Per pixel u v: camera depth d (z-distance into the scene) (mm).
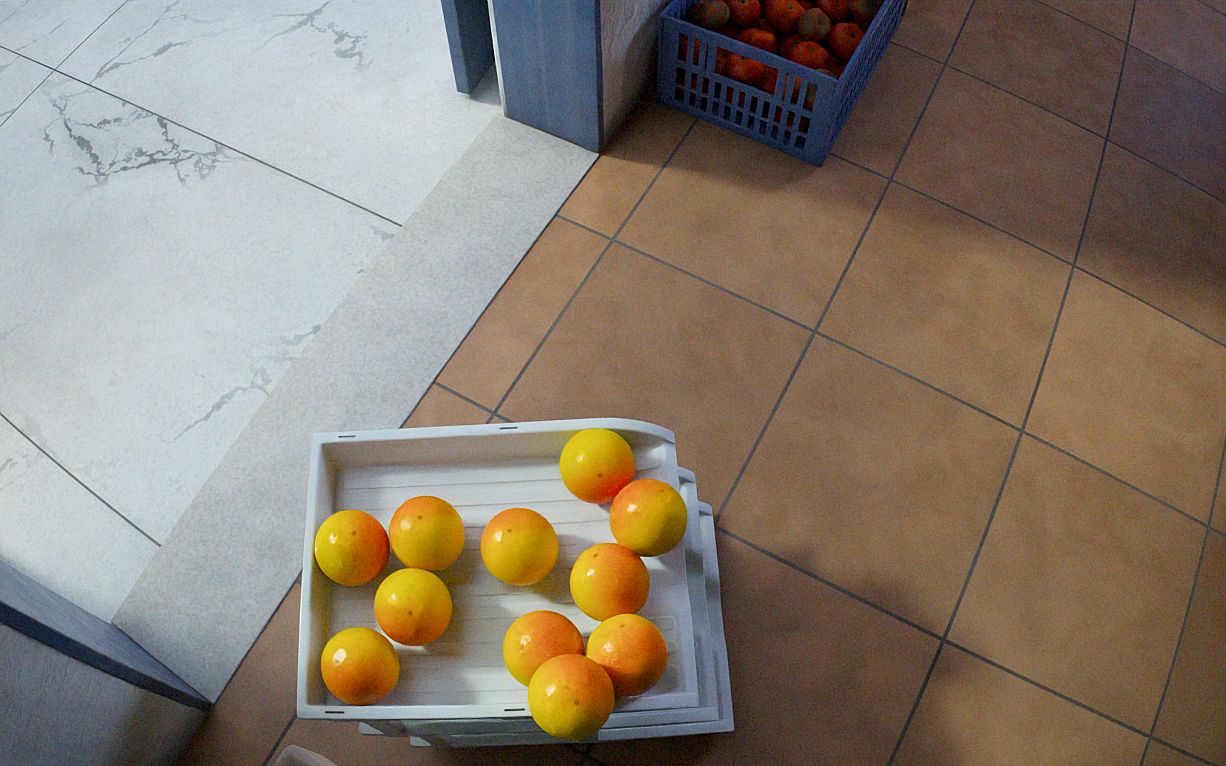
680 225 1403
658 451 959
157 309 1341
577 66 1319
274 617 1120
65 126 1545
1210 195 1454
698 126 1500
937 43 1611
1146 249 1391
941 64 1583
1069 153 1487
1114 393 1265
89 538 1164
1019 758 1027
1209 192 1458
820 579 1144
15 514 1177
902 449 1227
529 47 1335
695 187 1438
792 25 1460
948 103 1535
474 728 905
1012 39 1627
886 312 1329
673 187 1438
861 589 1137
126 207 1441
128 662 880
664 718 912
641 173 1452
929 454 1223
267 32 1639
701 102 1481
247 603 1124
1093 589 1127
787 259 1373
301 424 1244
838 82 1292
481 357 1296
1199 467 1206
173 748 1005
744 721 1062
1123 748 1023
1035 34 1638
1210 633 1088
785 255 1377
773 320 1323
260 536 1167
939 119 1516
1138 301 1342
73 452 1226
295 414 1251
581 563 852
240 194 1445
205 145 1501
